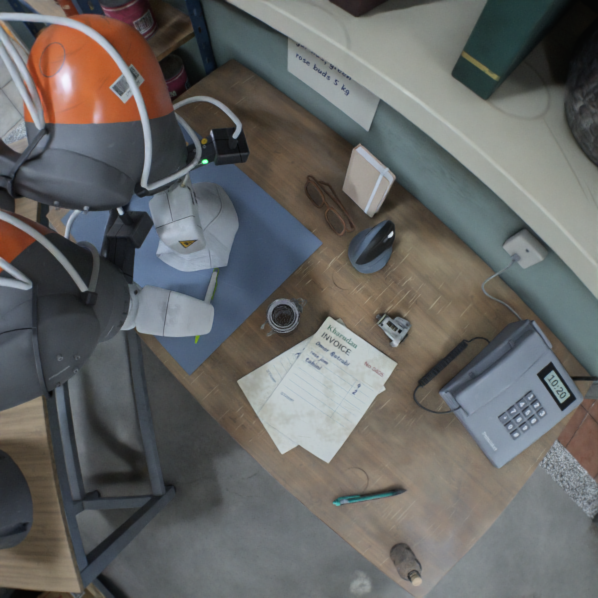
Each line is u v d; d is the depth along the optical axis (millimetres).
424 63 191
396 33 197
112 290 334
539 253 483
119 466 1266
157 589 1159
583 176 177
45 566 572
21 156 224
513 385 549
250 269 639
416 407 591
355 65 198
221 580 1174
